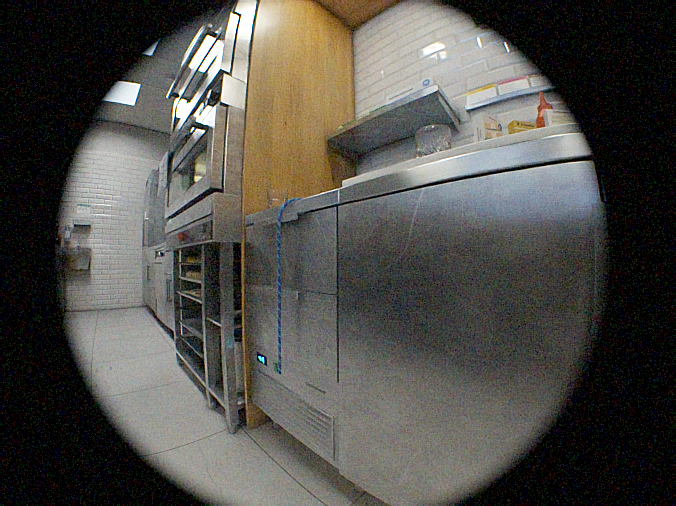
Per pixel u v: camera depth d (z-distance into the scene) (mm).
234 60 933
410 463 453
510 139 351
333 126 1342
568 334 292
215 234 896
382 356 510
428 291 443
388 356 500
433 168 433
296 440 895
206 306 1086
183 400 1130
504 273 357
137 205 3485
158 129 3617
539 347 318
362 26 1443
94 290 3045
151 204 3041
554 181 307
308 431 690
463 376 394
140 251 3520
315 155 1240
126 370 1382
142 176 3524
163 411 1014
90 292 3001
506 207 354
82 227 2930
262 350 882
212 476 676
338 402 614
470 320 391
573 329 287
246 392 946
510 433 333
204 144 1085
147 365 1497
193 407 1078
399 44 1257
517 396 333
